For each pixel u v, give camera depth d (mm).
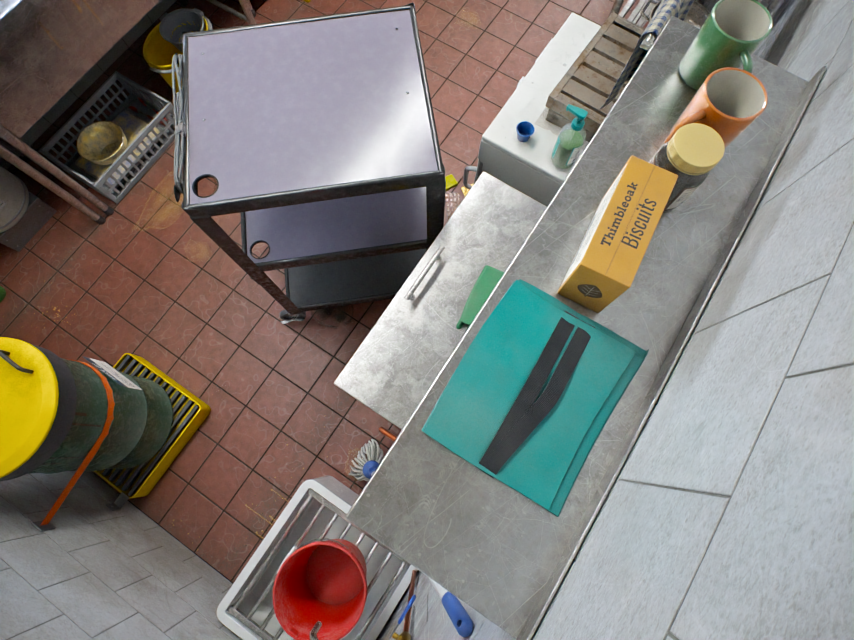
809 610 219
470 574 521
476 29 2597
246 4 2307
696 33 718
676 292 607
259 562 1644
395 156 1175
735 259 576
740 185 648
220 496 1959
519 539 531
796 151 593
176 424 1953
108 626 1260
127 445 1689
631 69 1015
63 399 1338
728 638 254
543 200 1528
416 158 1173
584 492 544
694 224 633
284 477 1979
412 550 528
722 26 659
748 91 597
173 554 1796
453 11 2631
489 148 1457
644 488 449
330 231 1541
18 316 2169
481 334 580
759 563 264
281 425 2035
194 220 1180
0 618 1074
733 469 337
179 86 1208
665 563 347
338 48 1265
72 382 1393
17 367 1277
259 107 1215
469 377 566
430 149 1180
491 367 568
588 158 660
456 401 558
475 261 1289
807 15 1006
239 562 1893
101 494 1868
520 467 539
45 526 1462
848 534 224
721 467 353
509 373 566
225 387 2079
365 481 1974
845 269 351
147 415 1767
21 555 1296
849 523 226
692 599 298
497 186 1350
